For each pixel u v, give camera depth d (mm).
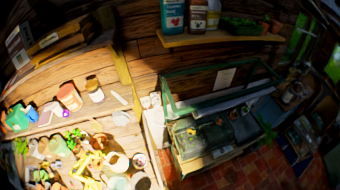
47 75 492
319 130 1316
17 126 392
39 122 473
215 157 873
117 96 617
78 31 301
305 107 1690
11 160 516
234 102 651
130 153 841
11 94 384
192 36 489
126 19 485
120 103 590
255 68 979
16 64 251
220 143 975
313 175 1087
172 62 747
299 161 1284
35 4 210
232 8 574
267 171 1395
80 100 573
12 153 600
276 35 624
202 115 607
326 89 1362
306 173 1175
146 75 759
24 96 472
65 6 321
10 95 380
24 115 445
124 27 509
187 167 881
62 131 803
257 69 1080
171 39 468
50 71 488
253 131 1015
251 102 1610
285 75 1135
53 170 660
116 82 697
